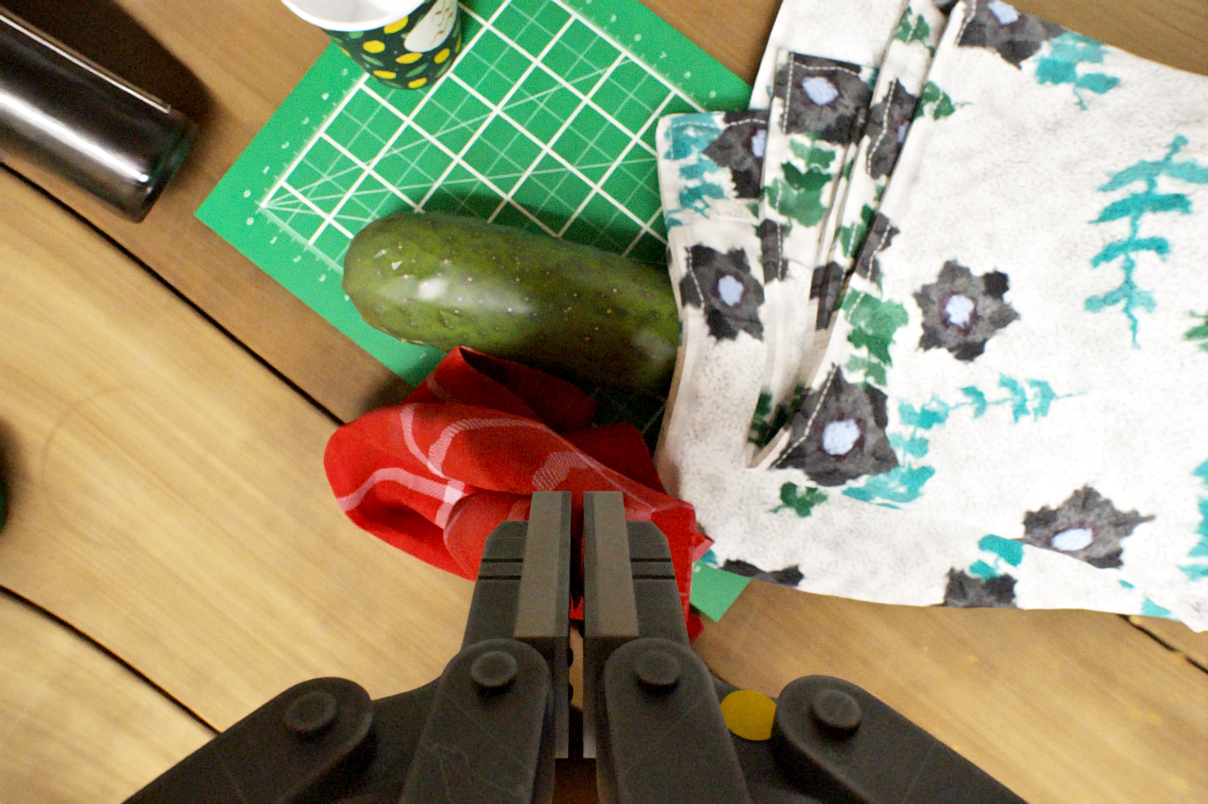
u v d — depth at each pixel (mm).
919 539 247
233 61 263
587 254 224
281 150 259
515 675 71
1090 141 224
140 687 265
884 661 267
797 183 243
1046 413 220
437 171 260
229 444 264
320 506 265
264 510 265
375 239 215
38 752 265
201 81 263
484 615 88
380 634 265
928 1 258
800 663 267
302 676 265
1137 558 223
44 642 264
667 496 190
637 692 71
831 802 63
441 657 266
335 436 226
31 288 263
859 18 253
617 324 215
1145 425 214
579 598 107
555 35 260
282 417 264
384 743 69
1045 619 268
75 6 262
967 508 222
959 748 267
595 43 260
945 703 268
